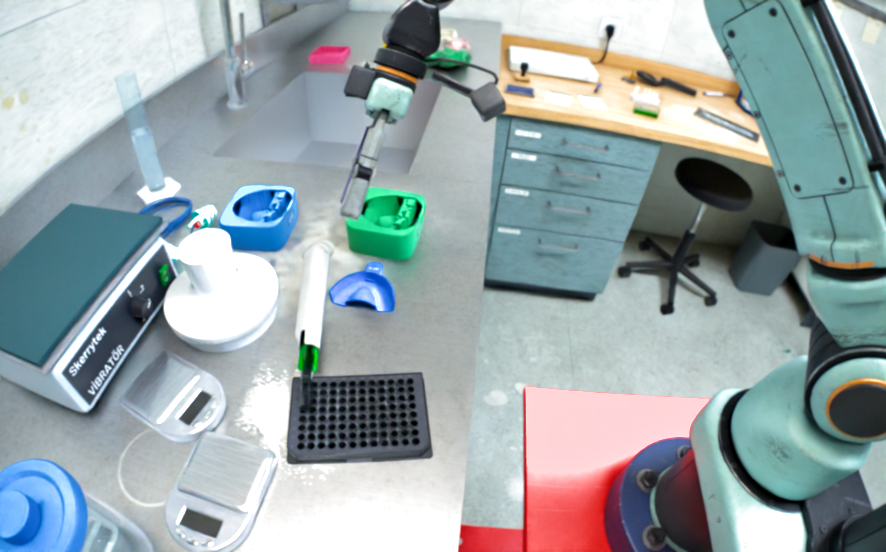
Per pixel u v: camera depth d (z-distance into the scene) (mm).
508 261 1649
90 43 529
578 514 425
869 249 170
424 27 341
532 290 1823
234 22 922
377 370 442
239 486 324
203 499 312
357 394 417
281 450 369
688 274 1841
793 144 189
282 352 447
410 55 350
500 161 1381
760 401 279
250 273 470
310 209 629
